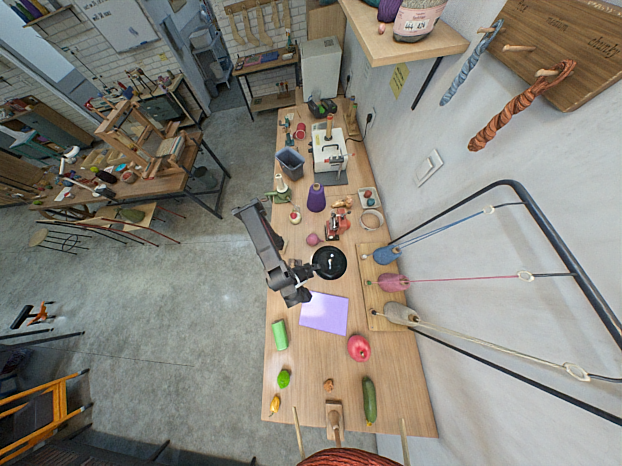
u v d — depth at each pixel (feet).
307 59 3.770
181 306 5.423
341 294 2.285
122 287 6.112
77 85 9.549
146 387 4.579
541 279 0.816
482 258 1.125
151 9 6.753
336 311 2.177
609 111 0.586
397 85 2.022
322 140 3.071
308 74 4.062
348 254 2.496
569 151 0.696
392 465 0.723
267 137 8.341
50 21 6.150
